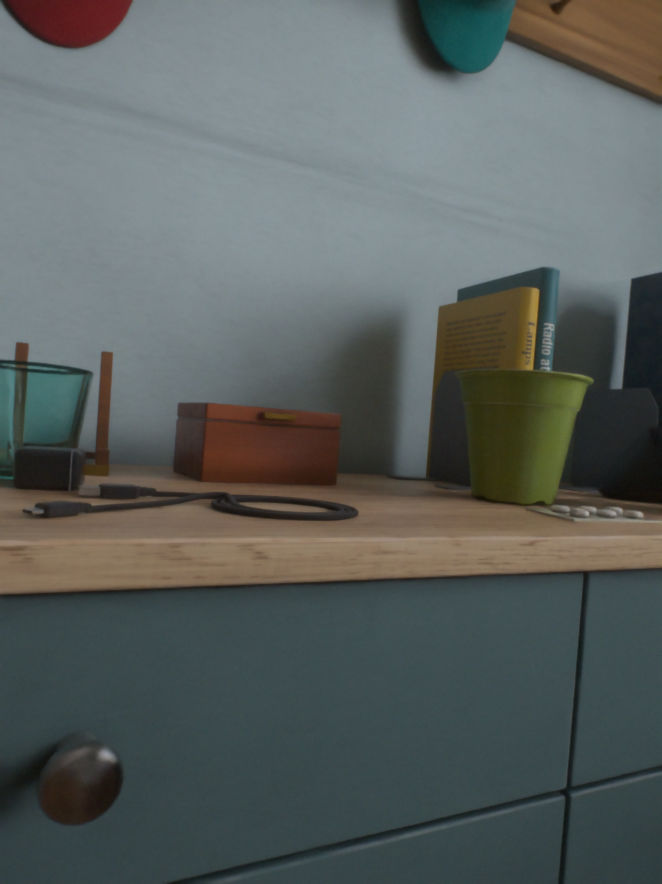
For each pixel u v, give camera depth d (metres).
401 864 0.348
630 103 0.985
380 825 0.341
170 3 0.685
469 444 0.574
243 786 0.306
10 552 0.250
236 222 0.728
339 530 0.335
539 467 0.537
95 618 0.273
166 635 0.286
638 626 0.420
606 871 0.418
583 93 0.943
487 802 0.372
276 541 0.299
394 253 0.819
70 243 0.655
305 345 0.773
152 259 0.691
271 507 0.406
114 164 0.669
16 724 0.262
